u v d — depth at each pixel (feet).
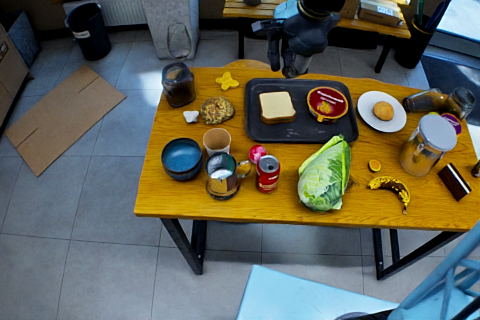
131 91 7.492
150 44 8.196
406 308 0.978
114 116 7.174
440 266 0.772
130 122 7.129
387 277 5.888
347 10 6.737
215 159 2.947
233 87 3.675
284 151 3.394
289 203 3.174
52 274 5.683
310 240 6.357
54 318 5.369
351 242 6.399
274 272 2.009
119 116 7.180
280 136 3.449
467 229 3.230
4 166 6.488
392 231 5.621
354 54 8.534
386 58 8.611
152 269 5.916
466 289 1.008
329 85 3.775
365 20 7.003
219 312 5.722
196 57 8.049
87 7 7.041
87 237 6.035
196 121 3.441
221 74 3.762
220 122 3.448
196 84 3.677
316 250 6.289
